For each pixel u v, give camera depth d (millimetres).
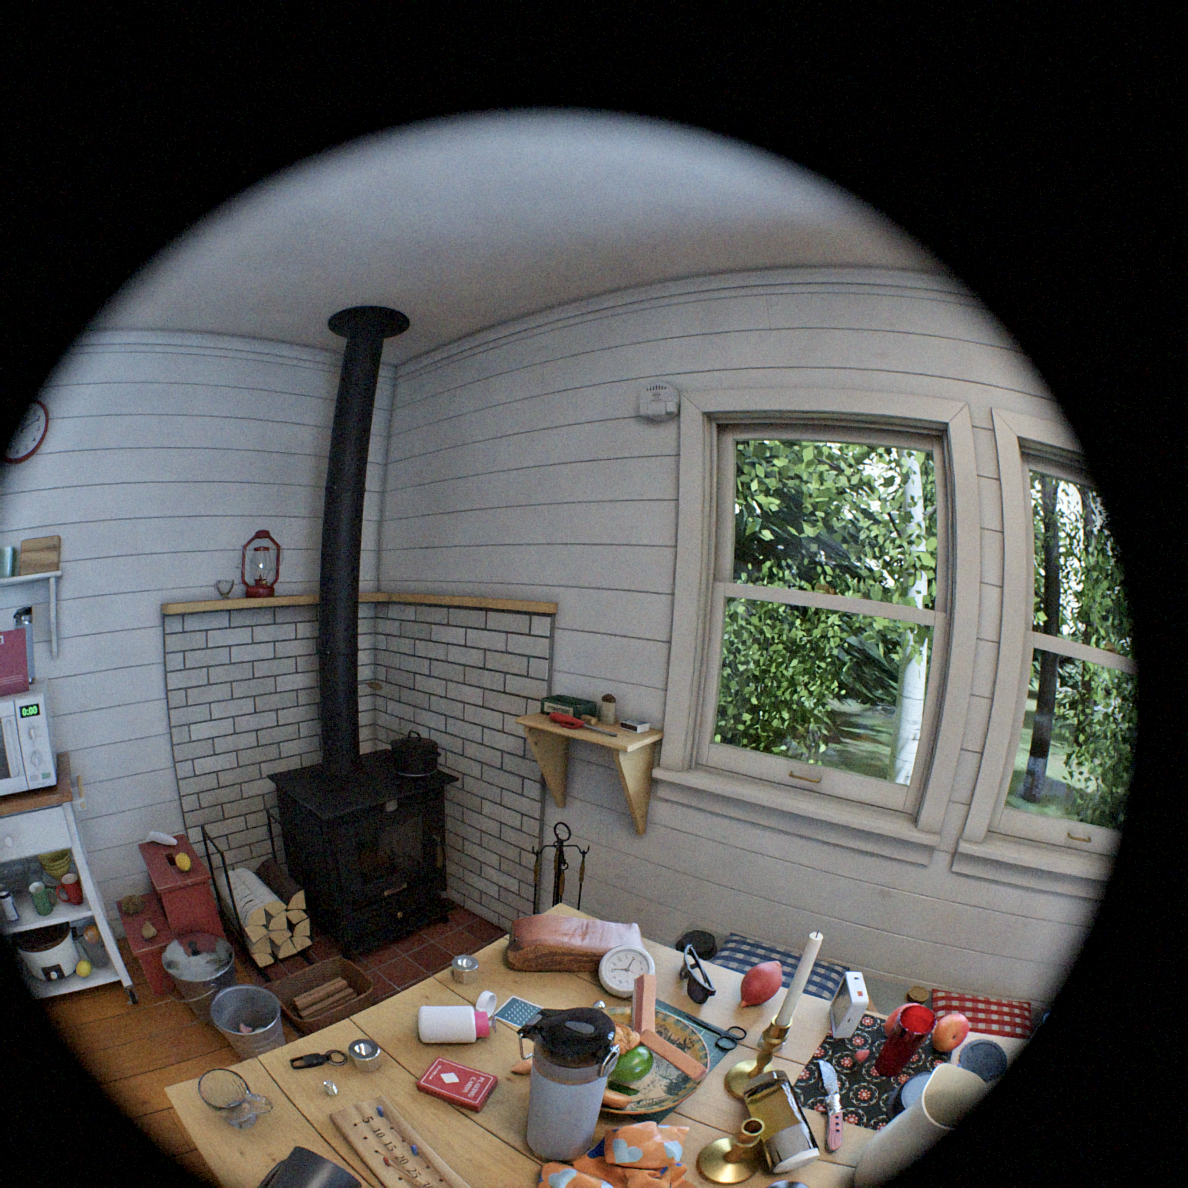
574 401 1650
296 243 988
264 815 2133
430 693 2260
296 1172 333
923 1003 987
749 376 1266
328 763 1965
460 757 2179
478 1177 437
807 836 1364
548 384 1703
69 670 1364
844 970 1187
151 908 1523
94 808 1493
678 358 1389
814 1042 651
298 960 1778
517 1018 755
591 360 1579
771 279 1118
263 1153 395
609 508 1636
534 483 1805
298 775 1917
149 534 1544
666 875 1674
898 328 933
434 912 2051
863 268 912
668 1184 389
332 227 948
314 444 2019
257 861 2119
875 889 1234
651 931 1734
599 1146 496
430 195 868
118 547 1448
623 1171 417
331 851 1685
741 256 1076
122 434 1320
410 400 2178
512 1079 621
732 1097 567
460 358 1952
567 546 1756
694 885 1612
